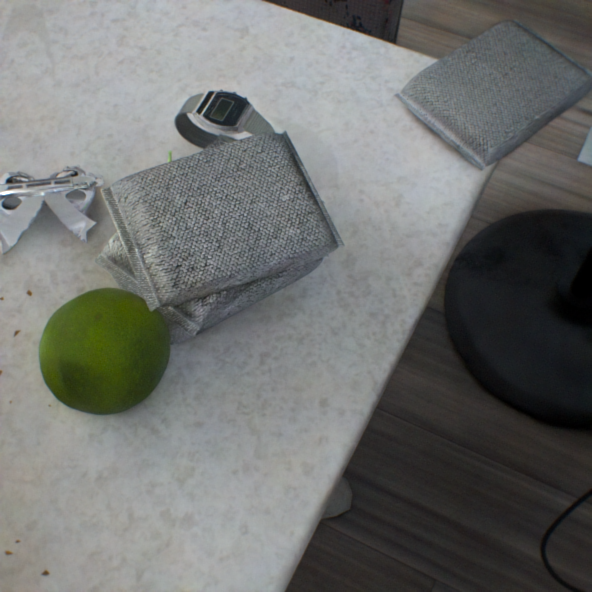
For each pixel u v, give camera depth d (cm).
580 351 134.9
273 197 54.1
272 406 54.2
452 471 130.6
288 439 53.1
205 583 49.1
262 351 56.1
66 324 49.6
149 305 51.8
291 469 52.2
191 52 69.4
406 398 136.7
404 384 137.9
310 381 54.9
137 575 49.5
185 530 50.6
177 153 64.4
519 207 153.6
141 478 52.3
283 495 51.4
